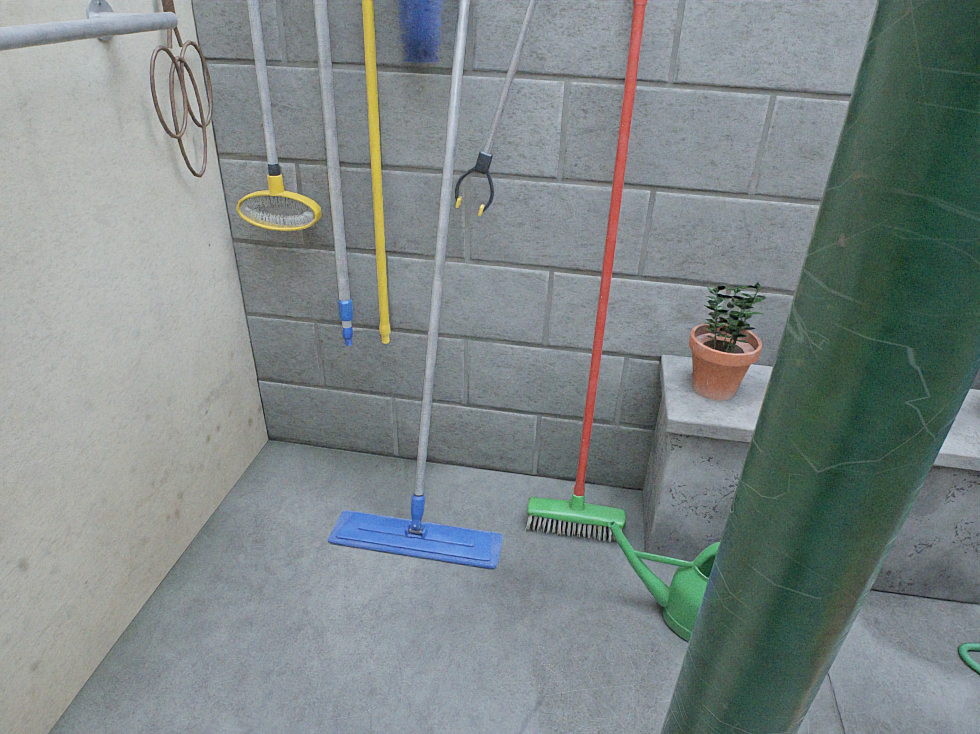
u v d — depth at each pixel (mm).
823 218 138
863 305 132
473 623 1440
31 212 1039
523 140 1402
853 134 127
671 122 1332
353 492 1788
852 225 129
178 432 1517
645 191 1414
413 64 1360
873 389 137
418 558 1595
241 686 1292
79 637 1258
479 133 1410
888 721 1264
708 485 1465
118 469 1322
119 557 1355
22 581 1103
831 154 1310
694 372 1440
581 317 1594
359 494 1782
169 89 1295
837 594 168
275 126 1479
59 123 1072
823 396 145
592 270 1528
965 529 1408
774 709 195
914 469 146
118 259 1254
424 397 1507
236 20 1373
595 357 1487
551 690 1308
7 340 1023
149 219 1329
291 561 1573
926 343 128
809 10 1190
